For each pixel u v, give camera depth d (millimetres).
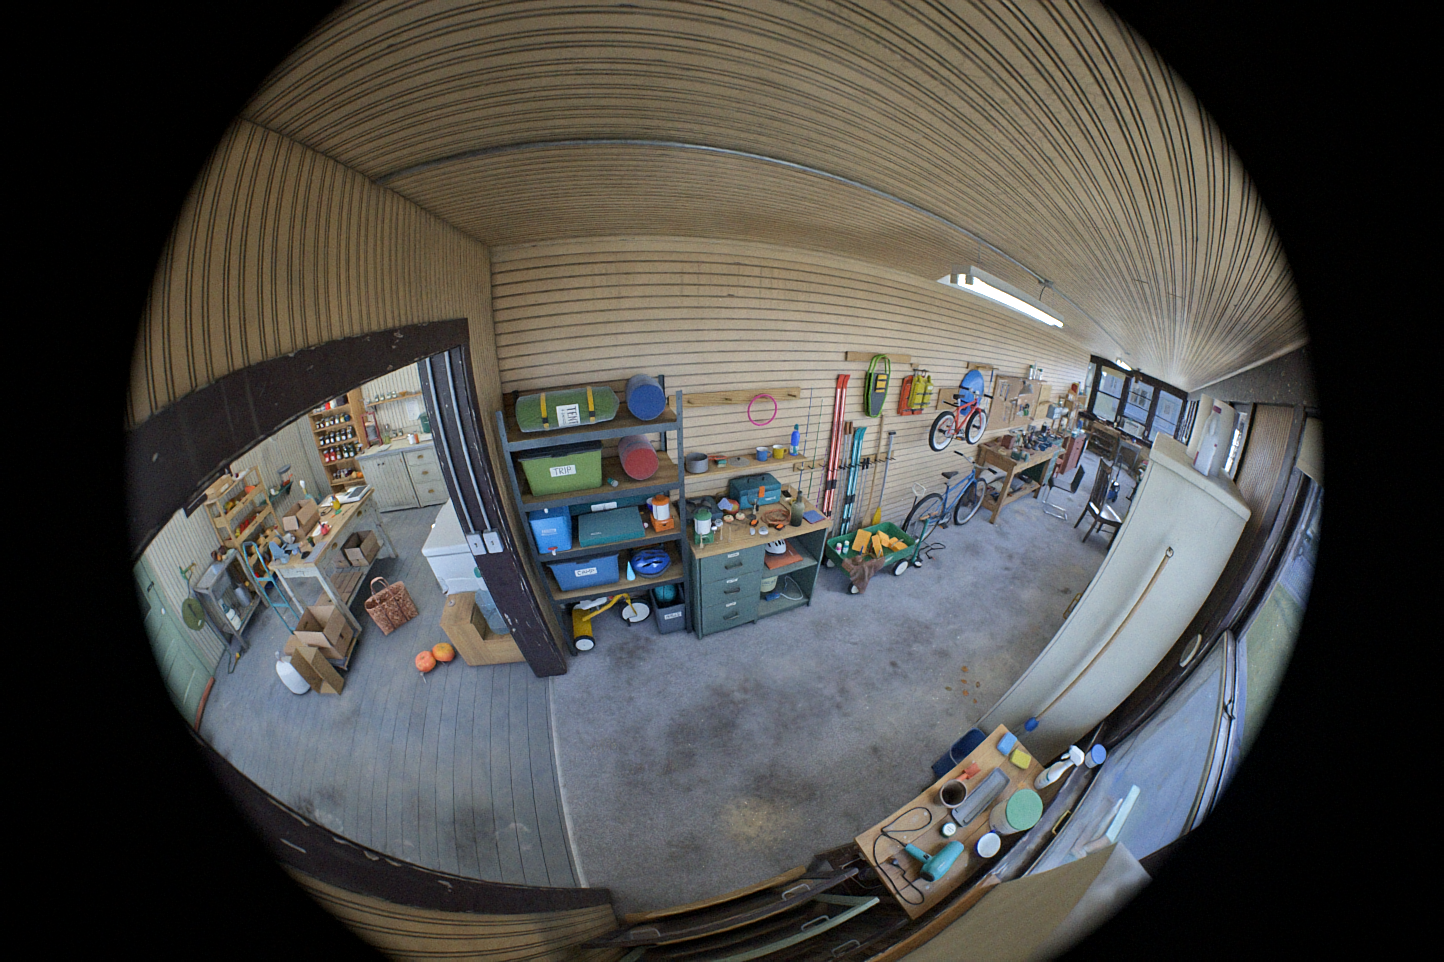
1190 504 469
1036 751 943
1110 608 777
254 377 176
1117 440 5521
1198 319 451
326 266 308
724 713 1860
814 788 1375
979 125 325
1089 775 470
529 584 1734
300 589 1885
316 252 266
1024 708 1098
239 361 144
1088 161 241
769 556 2551
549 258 1584
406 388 3529
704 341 2113
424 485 3610
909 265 2033
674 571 2245
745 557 2173
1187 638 420
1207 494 395
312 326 309
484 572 1529
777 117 483
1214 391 1012
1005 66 150
